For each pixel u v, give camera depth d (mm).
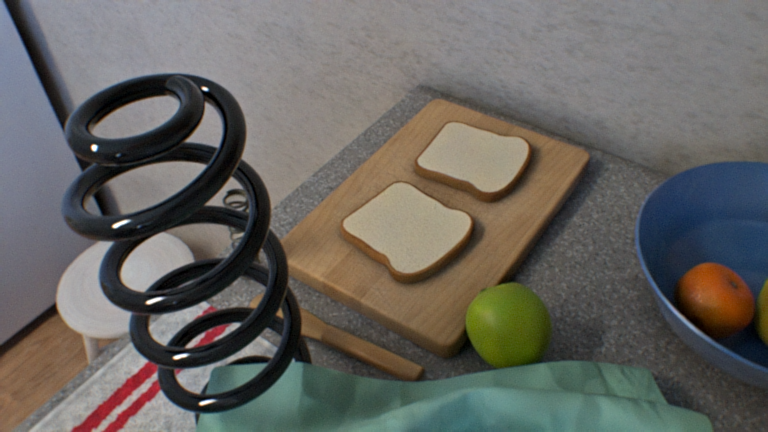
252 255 372
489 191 652
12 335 1664
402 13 801
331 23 883
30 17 1414
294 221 679
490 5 721
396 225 623
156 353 405
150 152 315
